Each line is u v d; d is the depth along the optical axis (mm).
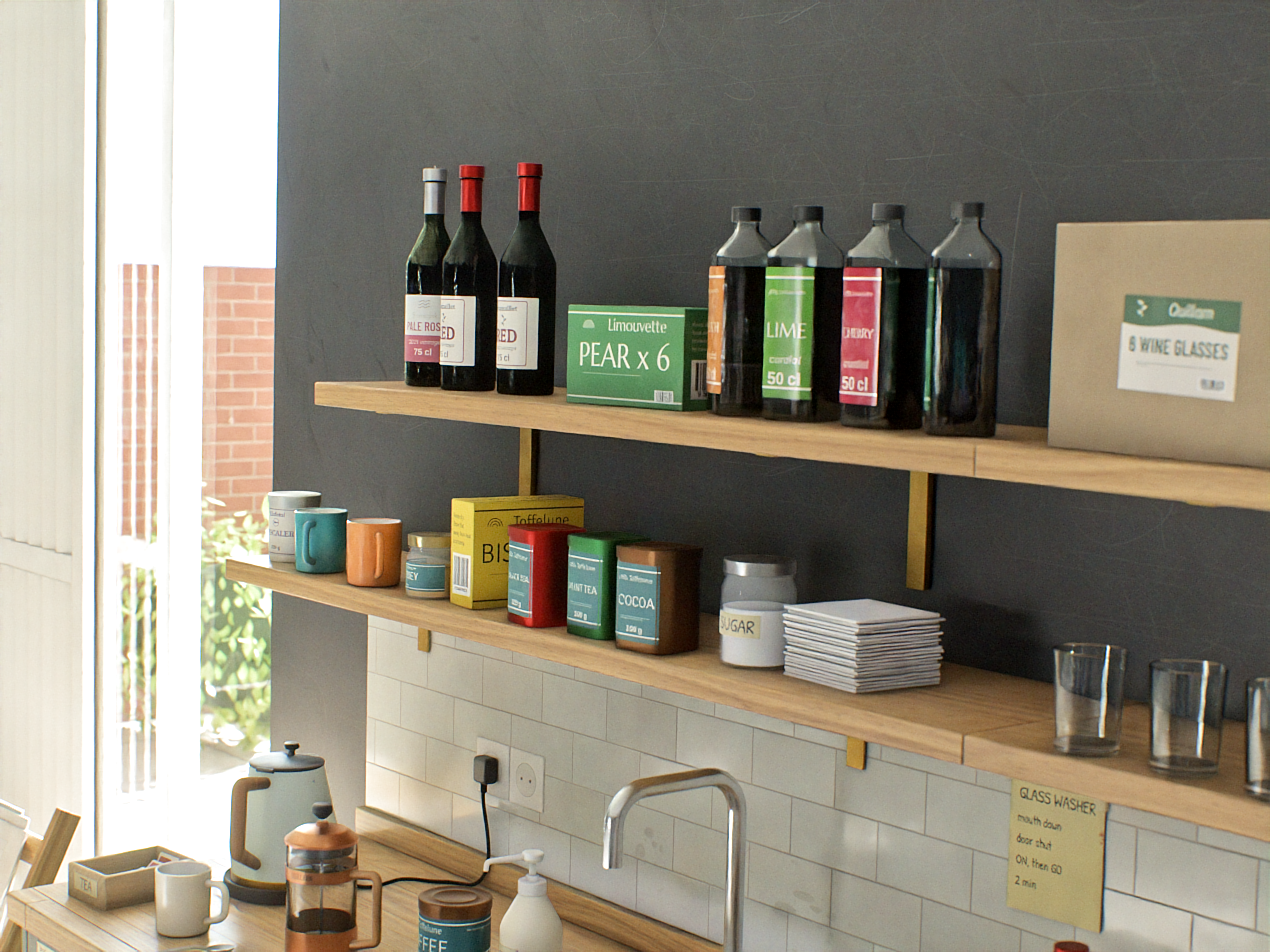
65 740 4364
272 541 3090
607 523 2857
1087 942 2221
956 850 2365
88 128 4178
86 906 2932
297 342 3501
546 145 2937
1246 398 1744
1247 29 2034
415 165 3201
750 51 2599
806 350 2206
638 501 2803
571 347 2507
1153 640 2149
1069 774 1876
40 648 4458
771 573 2277
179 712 4251
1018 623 2290
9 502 4552
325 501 3447
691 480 2716
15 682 4540
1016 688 2216
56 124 4304
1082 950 1885
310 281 3461
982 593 2330
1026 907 2281
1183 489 1769
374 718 3337
